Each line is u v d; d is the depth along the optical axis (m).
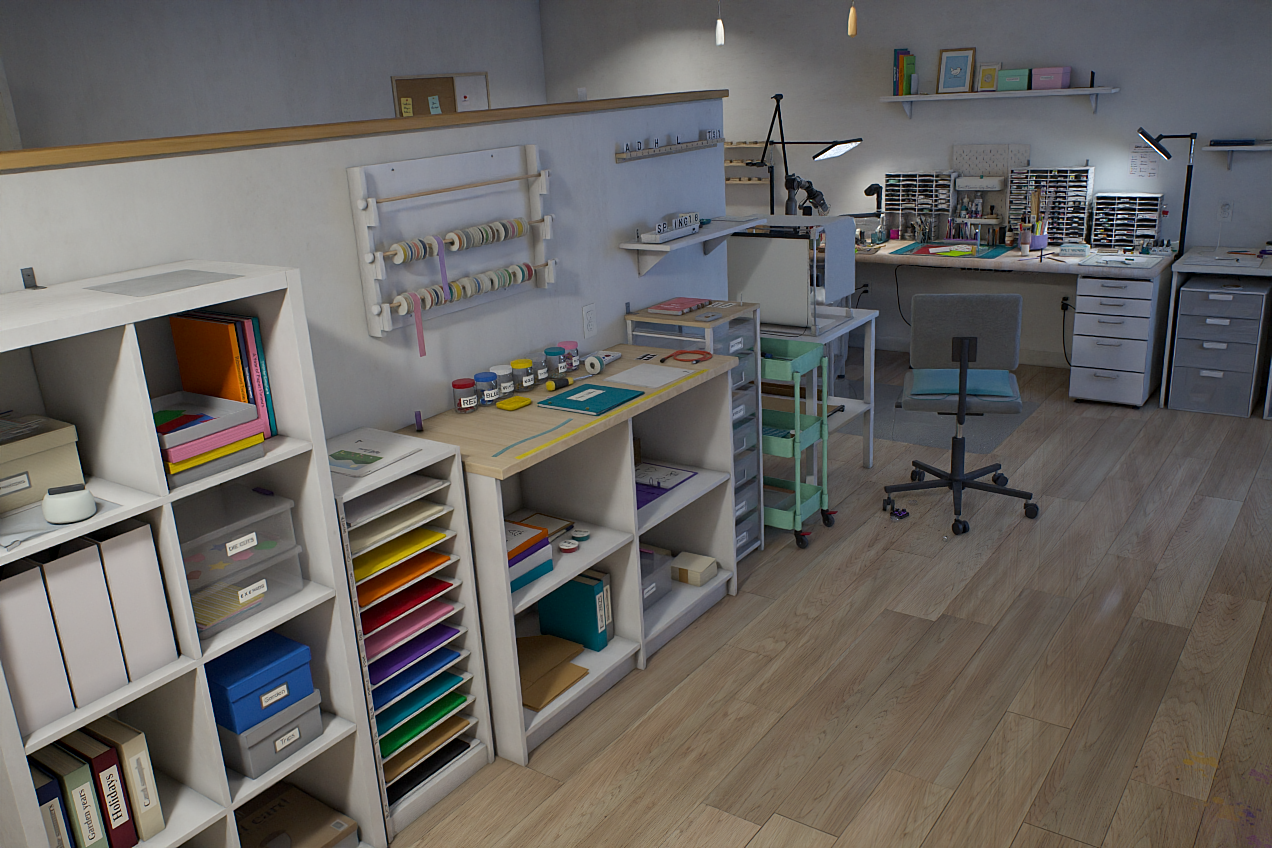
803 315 4.490
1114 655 3.384
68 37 5.227
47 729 1.969
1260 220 5.637
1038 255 5.896
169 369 2.473
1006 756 2.932
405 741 2.786
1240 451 4.983
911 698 3.219
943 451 5.204
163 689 2.299
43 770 2.063
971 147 6.361
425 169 3.009
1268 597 3.680
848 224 4.543
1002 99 6.206
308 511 2.423
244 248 2.589
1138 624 3.555
